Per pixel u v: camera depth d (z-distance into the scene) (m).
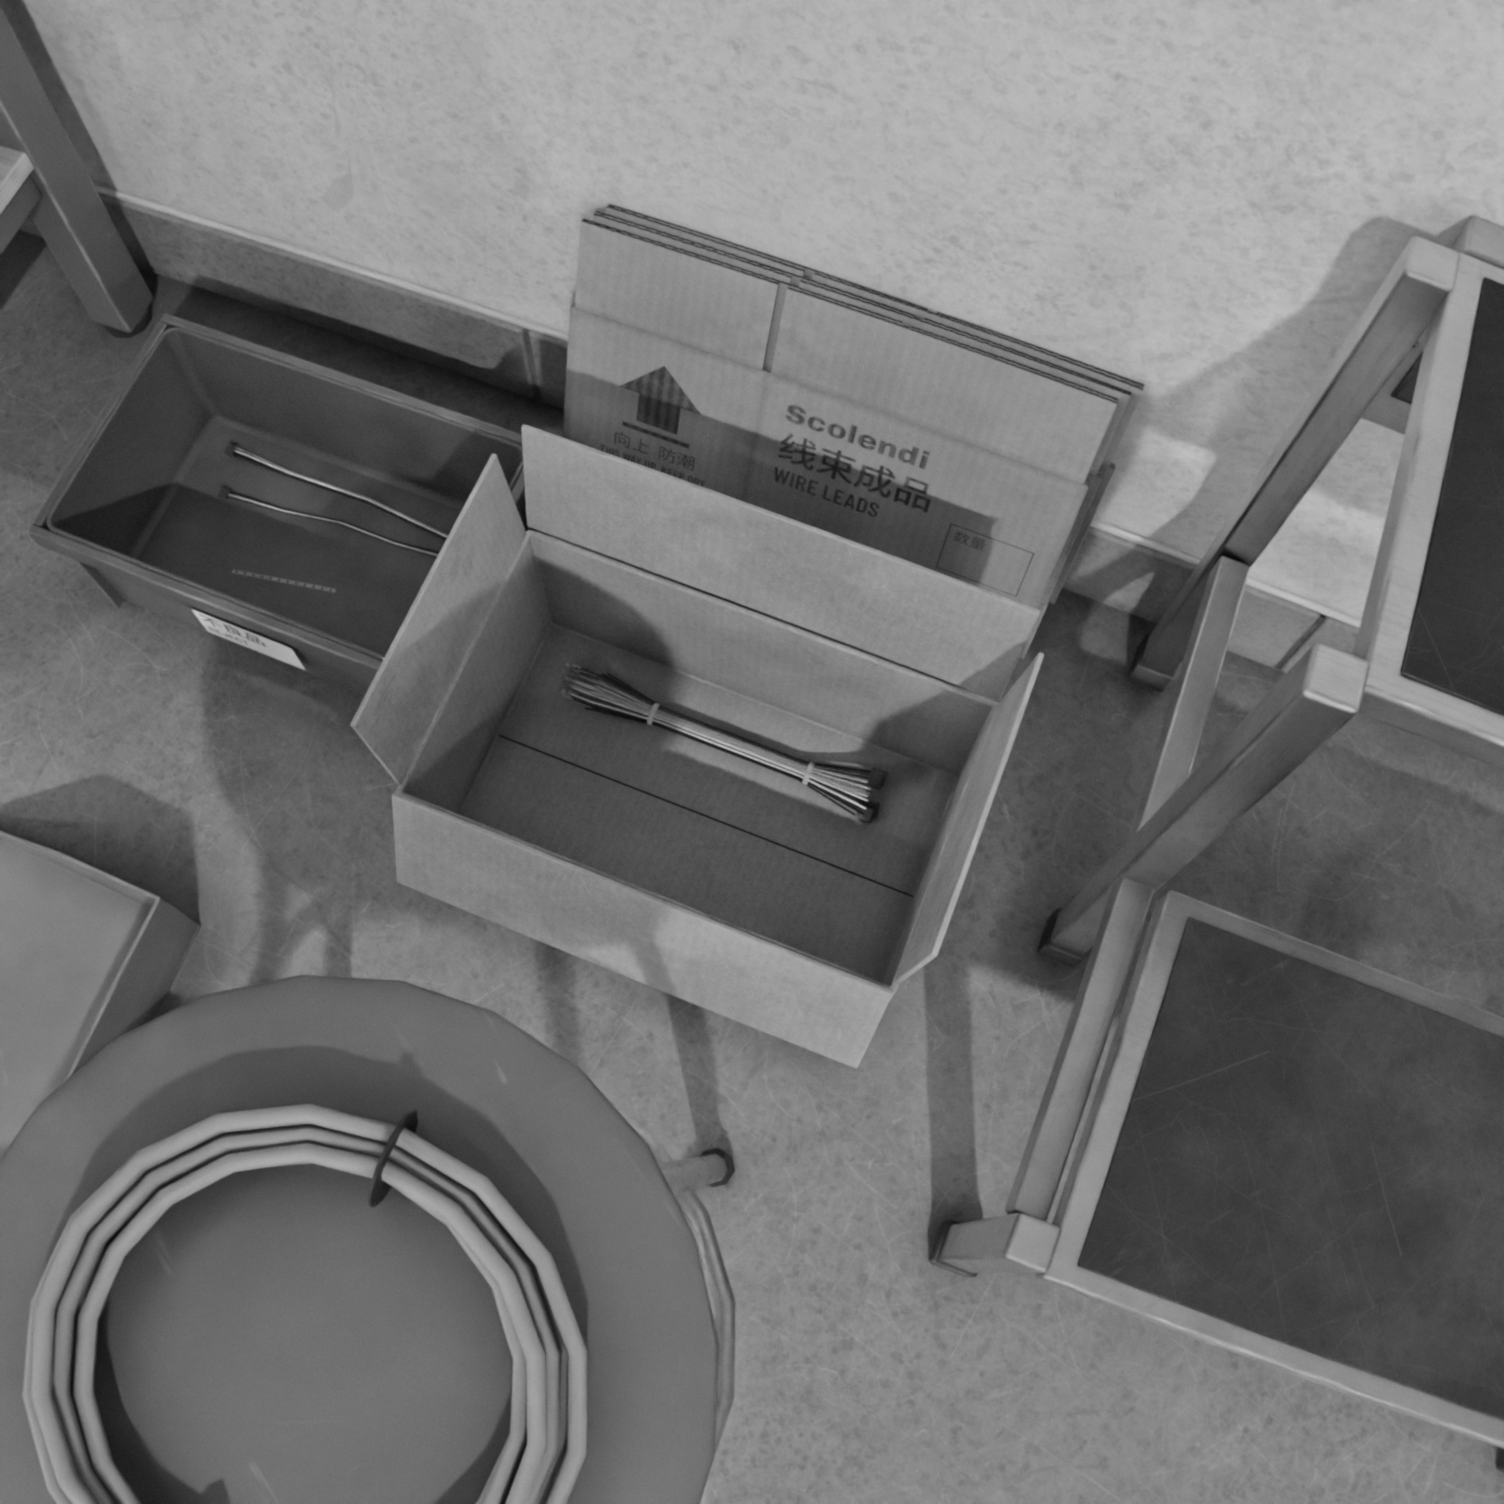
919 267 0.874
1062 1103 0.799
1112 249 0.795
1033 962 1.042
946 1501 0.921
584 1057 1.017
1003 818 1.078
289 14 0.868
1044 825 1.076
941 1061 1.018
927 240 0.849
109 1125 0.553
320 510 1.154
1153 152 0.719
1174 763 0.866
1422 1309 0.728
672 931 0.909
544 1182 0.549
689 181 0.882
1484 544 0.598
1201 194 0.732
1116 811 1.080
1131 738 1.100
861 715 1.046
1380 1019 0.780
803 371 0.956
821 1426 0.937
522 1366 0.510
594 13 0.779
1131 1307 0.732
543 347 1.108
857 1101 1.009
